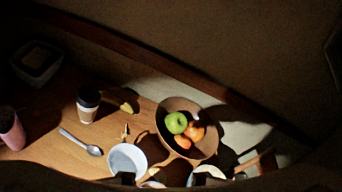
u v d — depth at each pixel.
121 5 0.353
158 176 0.353
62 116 0.335
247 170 1.066
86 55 0.455
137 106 0.511
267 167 0.439
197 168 0.379
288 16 0.328
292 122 0.646
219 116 0.618
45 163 0.224
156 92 0.548
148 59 0.445
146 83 0.524
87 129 0.357
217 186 0.063
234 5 0.340
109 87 0.503
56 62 0.366
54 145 0.270
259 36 0.388
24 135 0.208
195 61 0.460
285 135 0.727
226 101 0.540
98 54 0.453
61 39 0.410
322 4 0.254
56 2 0.319
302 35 0.356
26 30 0.360
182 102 0.550
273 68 0.453
